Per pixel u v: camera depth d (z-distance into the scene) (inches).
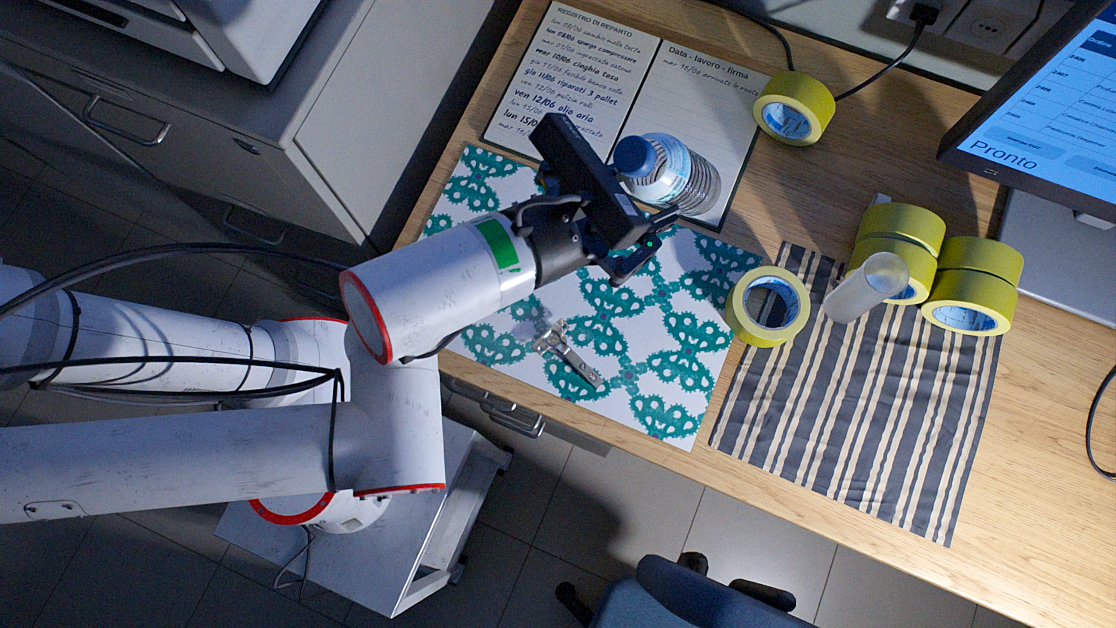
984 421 39.25
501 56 46.26
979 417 39.32
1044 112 32.88
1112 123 31.86
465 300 21.56
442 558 57.10
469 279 21.51
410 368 24.02
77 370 26.48
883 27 44.07
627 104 44.60
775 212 42.93
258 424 22.83
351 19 32.82
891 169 43.59
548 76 45.25
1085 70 29.90
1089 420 39.08
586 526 65.85
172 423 22.61
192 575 65.22
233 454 22.25
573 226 23.53
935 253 38.35
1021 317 40.88
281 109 31.54
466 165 44.00
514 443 68.05
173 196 57.12
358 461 22.98
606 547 65.31
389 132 40.83
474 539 65.69
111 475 21.56
